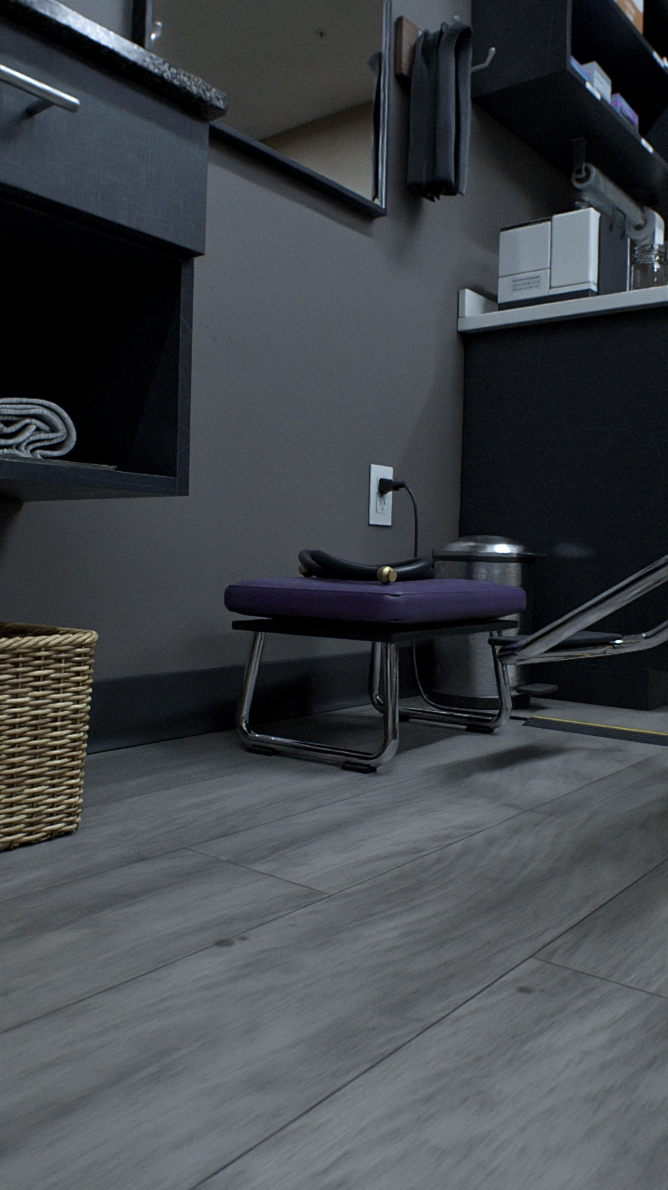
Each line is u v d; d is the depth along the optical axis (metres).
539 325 1.879
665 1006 0.572
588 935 0.683
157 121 0.899
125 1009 0.553
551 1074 0.492
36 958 0.619
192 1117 0.446
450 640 1.752
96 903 0.722
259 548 1.521
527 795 1.098
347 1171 0.408
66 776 0.879
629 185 2.387
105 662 1.288
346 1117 0.450
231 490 1.464
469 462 1.989
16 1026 0.527
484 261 2.044
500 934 0.682
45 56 0.796
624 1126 0.445
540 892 0.772
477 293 2.026
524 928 0.695
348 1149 0.424
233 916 0.705
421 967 0.623
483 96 1.948
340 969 0.617
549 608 1.878
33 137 0.793
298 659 1.607
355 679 1.738
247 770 1.191
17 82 0.732
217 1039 0.521
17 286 1.059
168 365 0.974
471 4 1.956
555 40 1.834
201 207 0.950
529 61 1.871
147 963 0.618
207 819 0.964
